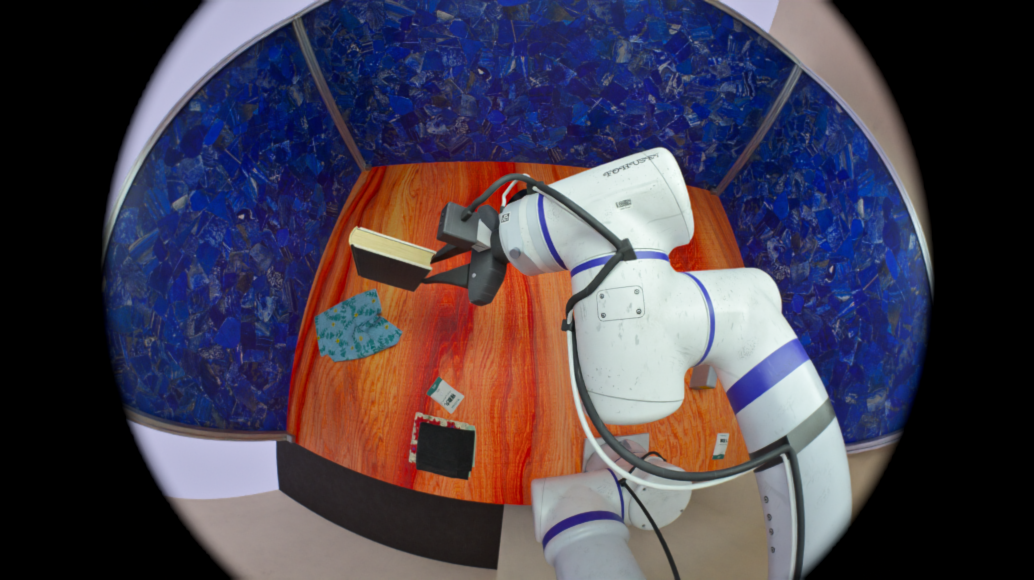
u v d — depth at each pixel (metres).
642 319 0.179
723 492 0.670
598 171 0.222
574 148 0.996
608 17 0.475
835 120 0.237
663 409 0.161
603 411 0.179
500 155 1.062
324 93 0.659
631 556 0.198
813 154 0.406
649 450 0.610
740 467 0.097
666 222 0.190
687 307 0.182
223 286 0.399
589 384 0.197
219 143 0.293
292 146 0.610
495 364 0.736
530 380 0.717
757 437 0.122
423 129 0.928
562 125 0.896
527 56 0.643
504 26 0.544
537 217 0.248
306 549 0.504
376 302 0.809
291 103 0.530
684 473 0.115
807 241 0.509
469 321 0.791
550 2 0.458
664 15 0.413
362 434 0.620
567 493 0.373
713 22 0.360
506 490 0.572
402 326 0.779
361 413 0.650
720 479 0.103
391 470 0.578
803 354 0.121
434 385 0.700
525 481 0.585
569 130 0.914
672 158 0.182
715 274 0.209
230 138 0.329
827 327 0.393
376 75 0.667
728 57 0.452
